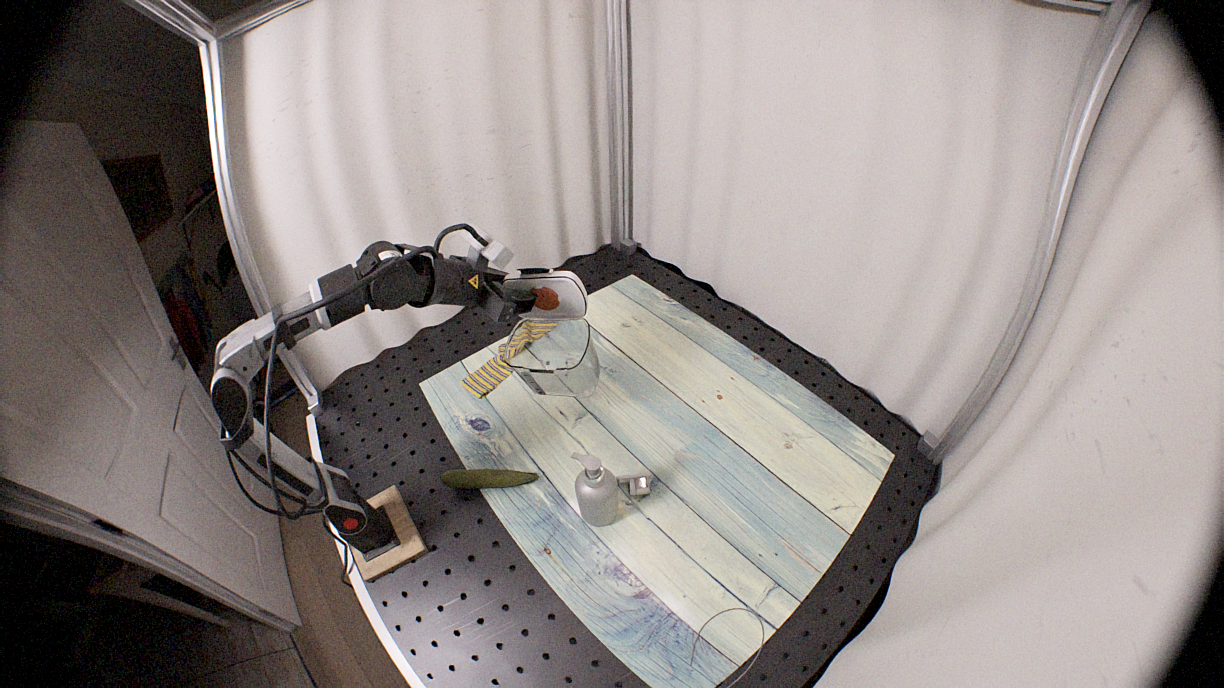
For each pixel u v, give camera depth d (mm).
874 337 690
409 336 924
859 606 410
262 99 322
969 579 180
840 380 793
